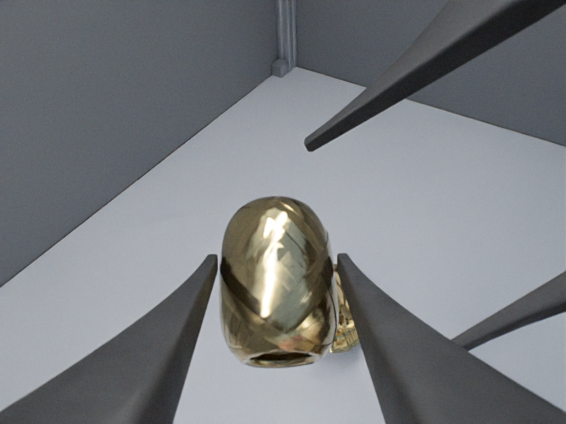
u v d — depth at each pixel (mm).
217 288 597
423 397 80
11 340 560
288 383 504
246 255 157
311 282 152
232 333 152
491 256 609
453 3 202
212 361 527
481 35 195
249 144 806
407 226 654
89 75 603
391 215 670
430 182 714
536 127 766
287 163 765
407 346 98
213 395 499
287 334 144
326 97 897
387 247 629
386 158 760
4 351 550
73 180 649
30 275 629
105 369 90
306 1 871
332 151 780
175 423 481
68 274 626
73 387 84
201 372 518
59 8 534
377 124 827
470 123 814
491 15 191
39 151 586
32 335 563
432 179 719
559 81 699
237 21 808
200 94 804
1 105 523
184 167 772
